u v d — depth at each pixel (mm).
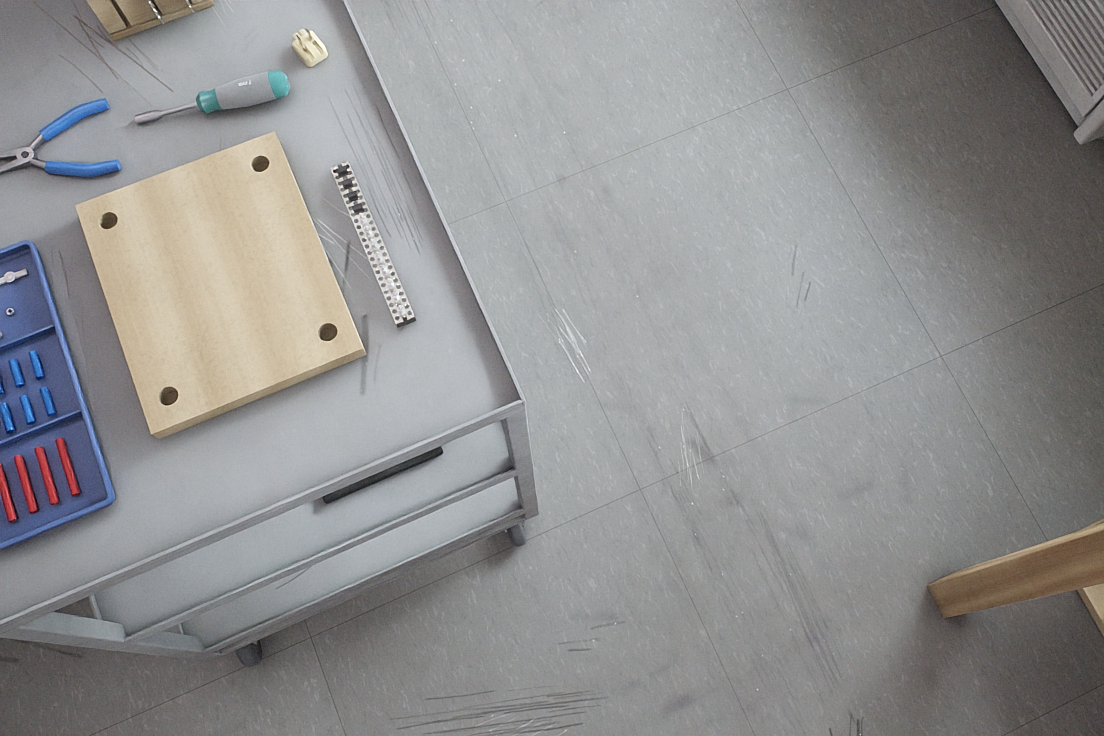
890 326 1974
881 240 2028
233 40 1220
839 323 1975
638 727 1752
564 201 2045
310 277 1108
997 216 2046
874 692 1774
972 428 1916
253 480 1064
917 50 2159
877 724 1758
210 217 1128
